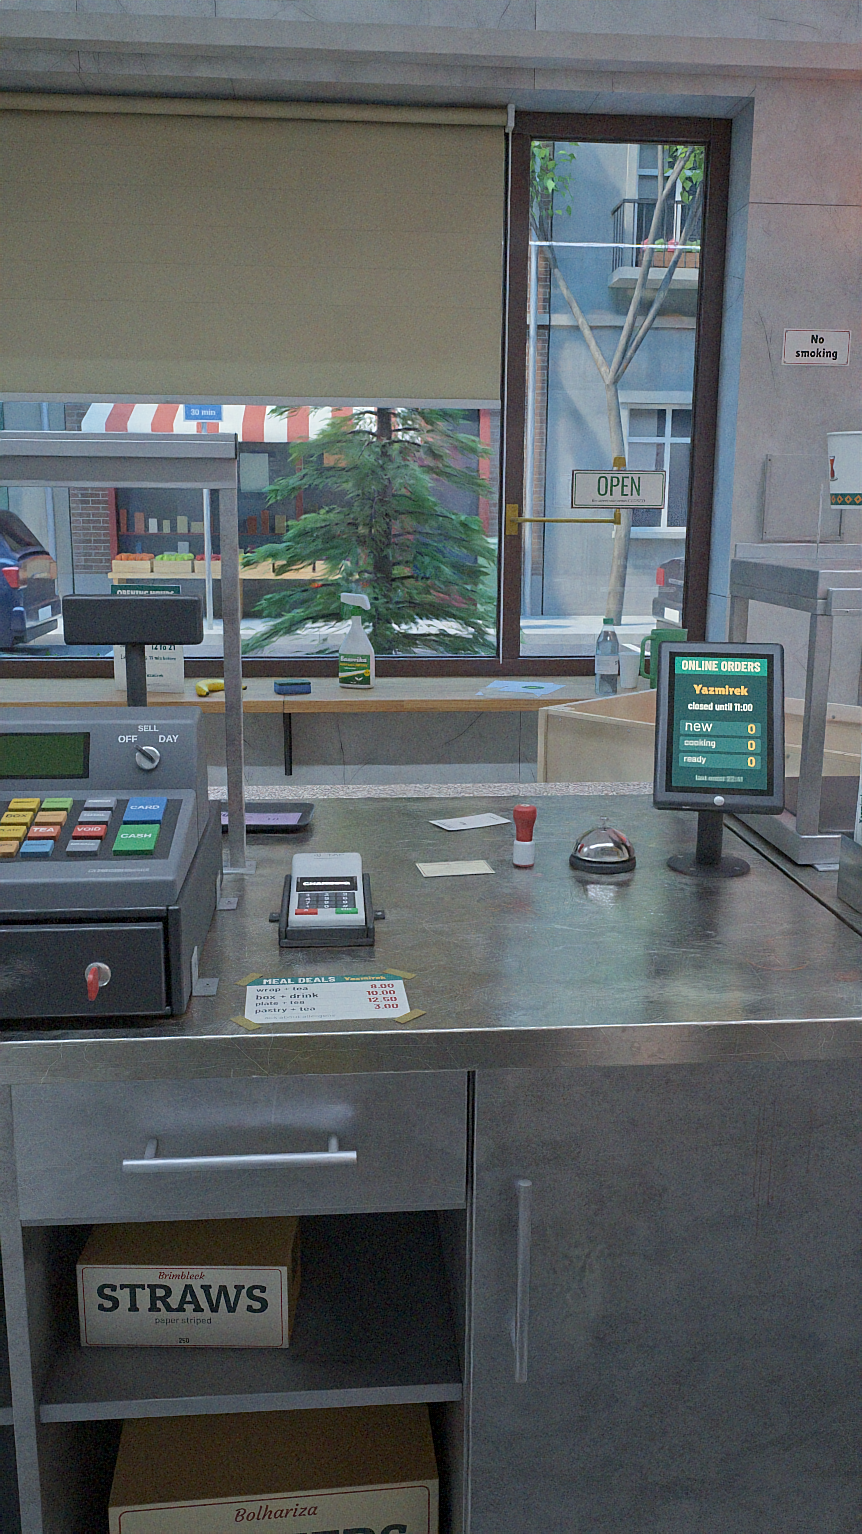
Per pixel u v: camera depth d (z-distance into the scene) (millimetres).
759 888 1487
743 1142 1150
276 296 3528
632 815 1834
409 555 5885
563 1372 1185
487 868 1553
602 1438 1204
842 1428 1225
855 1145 1161
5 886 1064
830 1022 1108
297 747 3638
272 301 3530
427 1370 1236
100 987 1064
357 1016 1104
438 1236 1463
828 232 3463
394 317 3566
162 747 1249
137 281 3489
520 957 1253
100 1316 1259
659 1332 1185
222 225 3480
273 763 3642
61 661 3715
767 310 3493
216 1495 1307
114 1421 1583
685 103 3432
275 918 1356
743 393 3535
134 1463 1350
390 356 3587
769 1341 1197
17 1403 1165
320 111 3402
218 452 1413
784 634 3692
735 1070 1134
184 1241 1287
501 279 3570
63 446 1397
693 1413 1207
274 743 3630
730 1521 1237
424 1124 1119
